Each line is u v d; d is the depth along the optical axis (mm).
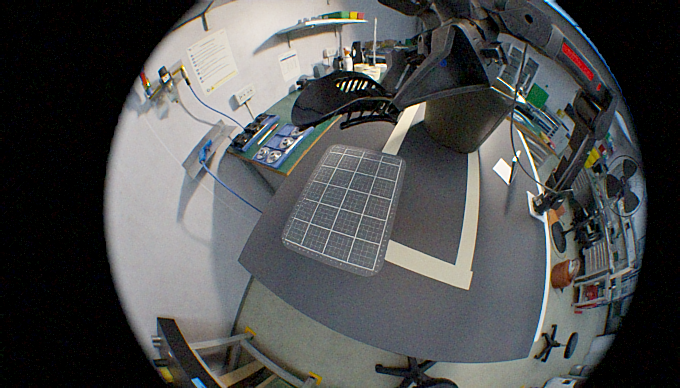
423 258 285
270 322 869
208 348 290
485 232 311
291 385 509
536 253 282
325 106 84
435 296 253
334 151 398
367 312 240
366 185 351
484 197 354
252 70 429
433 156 406
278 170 456
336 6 481
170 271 263
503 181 385
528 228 316
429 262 282
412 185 359
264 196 962
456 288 258
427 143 430
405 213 327
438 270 275
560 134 1791
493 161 422
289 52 546
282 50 496
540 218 323
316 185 348
